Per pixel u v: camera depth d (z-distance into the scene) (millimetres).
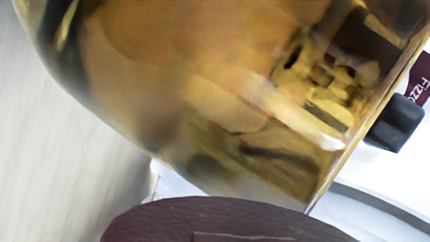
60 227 415
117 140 412
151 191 557
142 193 536
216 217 58
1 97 265
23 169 321
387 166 413
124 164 452
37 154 325
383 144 666
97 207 456
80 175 392
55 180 364
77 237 457
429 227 396
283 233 56
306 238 57
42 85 289
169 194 465
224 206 59
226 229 55
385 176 403
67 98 317
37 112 299
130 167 467
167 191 464
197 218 57
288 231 57
